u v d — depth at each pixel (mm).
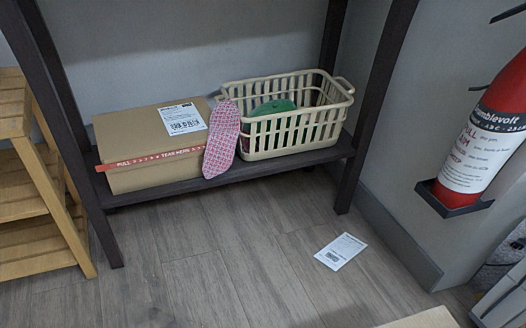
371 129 938
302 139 993
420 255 952
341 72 1106
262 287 994
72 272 1051
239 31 955
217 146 868
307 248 1082
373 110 895
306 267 1035
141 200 896
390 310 934
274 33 984
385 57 800
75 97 959
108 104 996
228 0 898
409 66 853
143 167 862
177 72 985
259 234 1126
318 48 1049
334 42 992
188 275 1030
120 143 852
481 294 953
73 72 915
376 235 1106
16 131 683
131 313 953
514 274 743
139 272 1043
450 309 931
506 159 651
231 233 1133
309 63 1074
